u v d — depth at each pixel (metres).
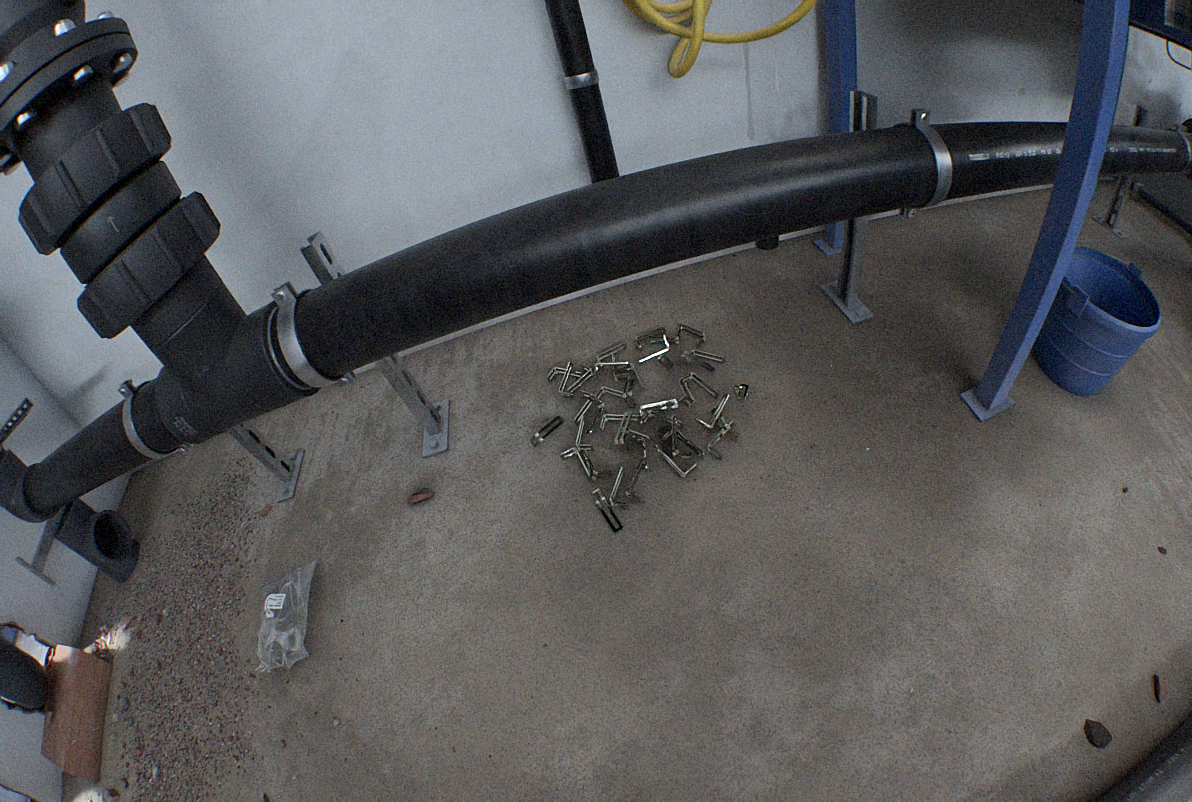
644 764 0.408
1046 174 0.477
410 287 0.440
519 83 0.661
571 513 0.648
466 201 0.788
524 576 0.595
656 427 0.721
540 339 0.924
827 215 0.480
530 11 0.577
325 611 0.595
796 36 0.672
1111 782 0.204
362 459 0.801
